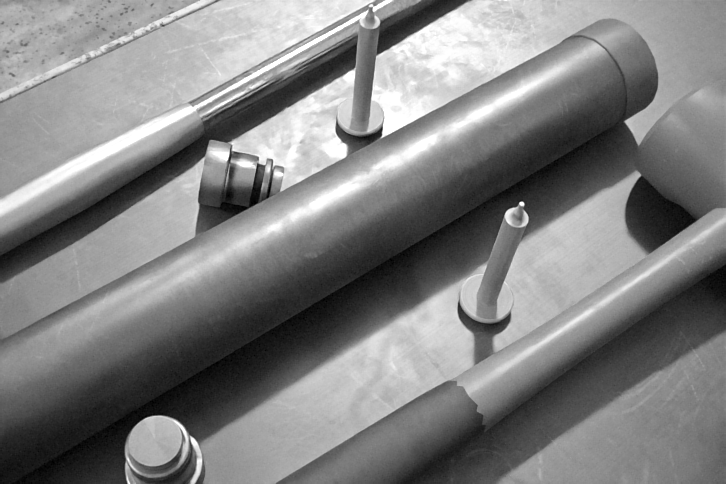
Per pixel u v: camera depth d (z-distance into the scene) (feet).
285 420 1.248
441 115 1.361
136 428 1.101
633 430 1.273
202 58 1.605
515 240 1.191
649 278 1.271
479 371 1.190
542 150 1.396
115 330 1.125
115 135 1.499
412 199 1.288
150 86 1.561
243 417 1.247
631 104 1.470
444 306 1.362
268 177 1.376
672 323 1.372
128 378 1.128
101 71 1.573
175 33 1.634
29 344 1.108
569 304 1.378
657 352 1.343
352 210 1.252
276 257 1.206
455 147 1.322
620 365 1.328
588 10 1.737
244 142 1.508
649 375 1.322
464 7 1.719
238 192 1.376
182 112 1.445
